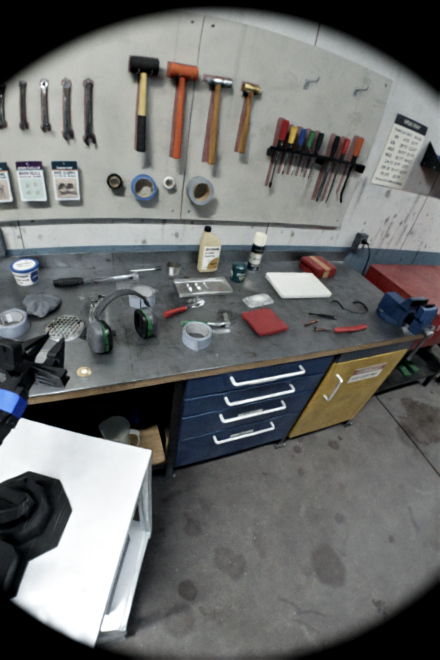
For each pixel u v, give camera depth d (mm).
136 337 1060
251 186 1374
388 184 1649
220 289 1396
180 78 956
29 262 1187
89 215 1213
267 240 1648
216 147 1201
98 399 1659
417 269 2057
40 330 1005
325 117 1248
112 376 909
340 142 1355
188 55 932
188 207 1343
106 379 896
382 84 1196
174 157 1121
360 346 1275
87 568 552
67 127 955
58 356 599
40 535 573
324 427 1852
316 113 1223
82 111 950
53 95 879
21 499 512
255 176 1346
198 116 1094
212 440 1412
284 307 1378
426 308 1260
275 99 1134
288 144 1252
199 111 1082
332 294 1557
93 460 735
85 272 1332
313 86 1135
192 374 996
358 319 1408
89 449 755
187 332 1057
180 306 1249
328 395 1529
